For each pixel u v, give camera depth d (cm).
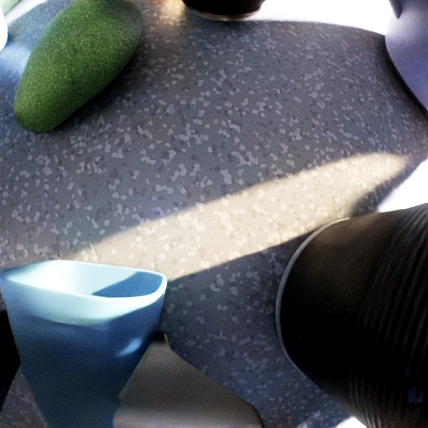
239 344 13.9
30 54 8.9
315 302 10.2
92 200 13.5
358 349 6.8
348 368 7.1
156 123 14.2
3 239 12.5
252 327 14.1
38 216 12.9
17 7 13.1
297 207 14.9
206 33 15.1
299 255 13.9
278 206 14.7
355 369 6.8
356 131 15.9
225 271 14.1
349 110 16.0
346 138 15.7
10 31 13.0
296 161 15.1
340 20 17.0
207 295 13.9
